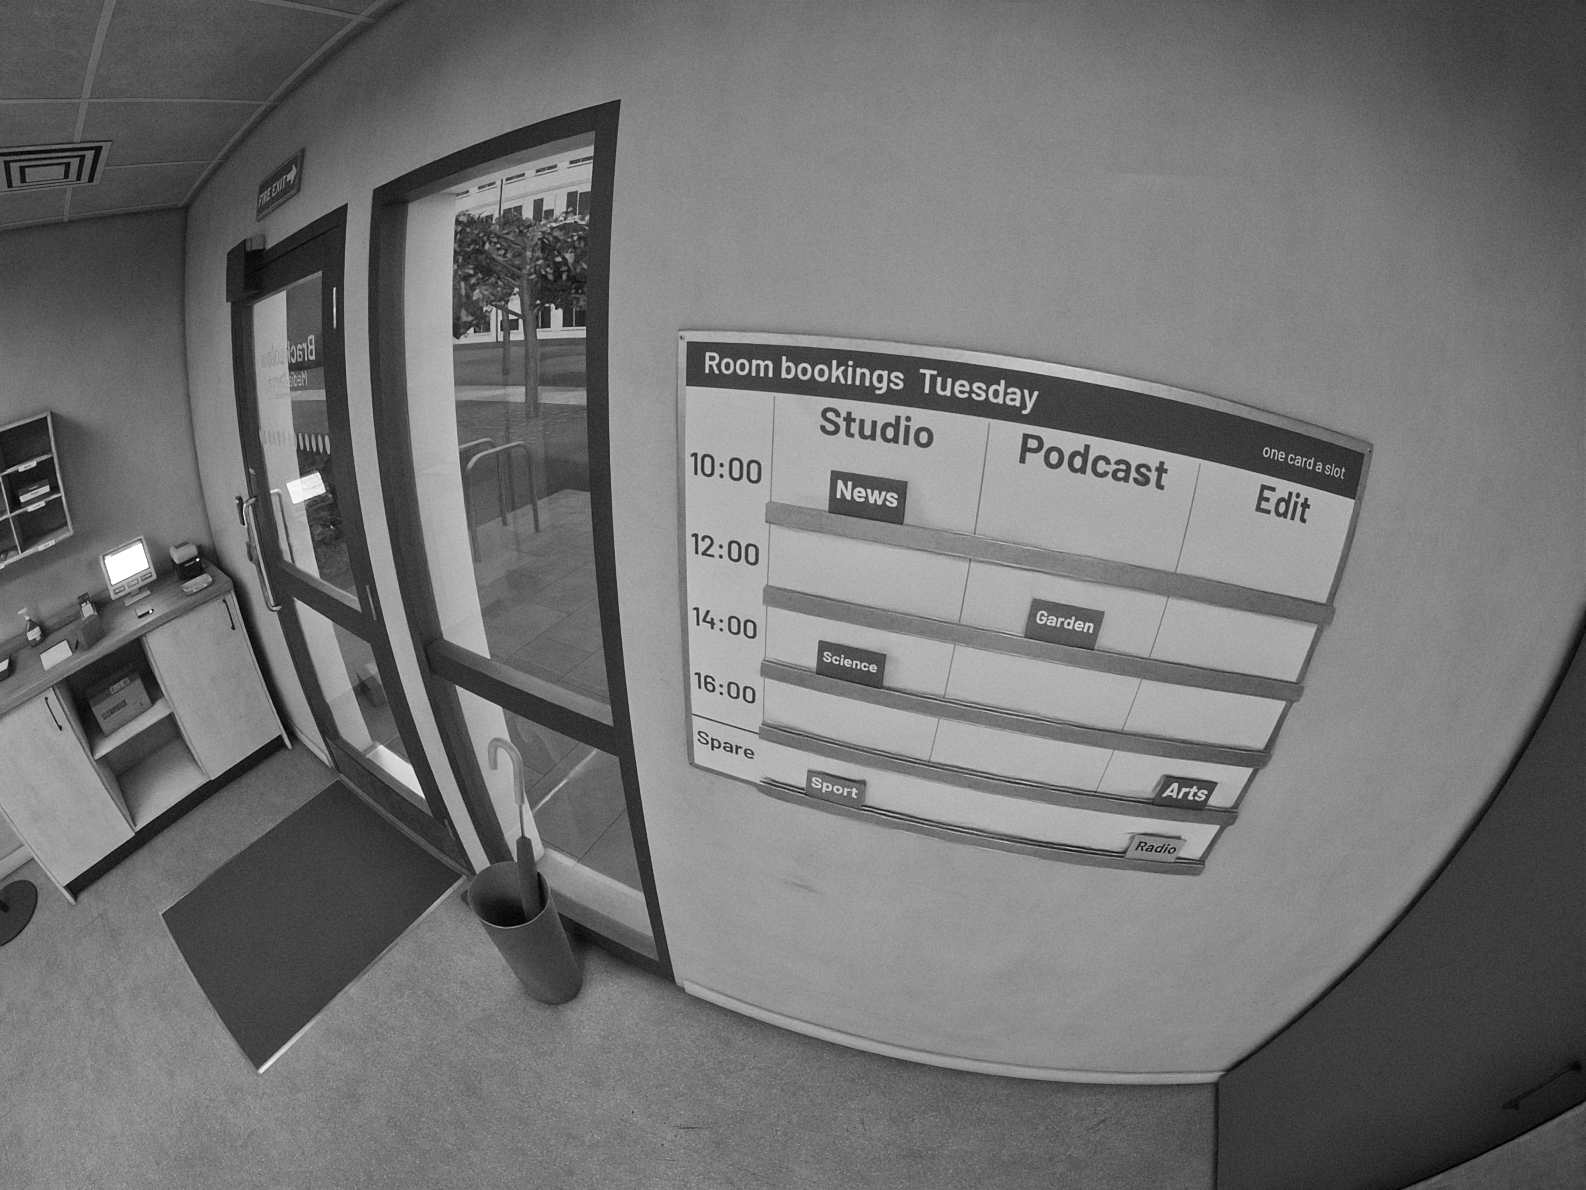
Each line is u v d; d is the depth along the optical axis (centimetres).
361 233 93.7
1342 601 53.8
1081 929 85.9
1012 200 56.3
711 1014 136.2
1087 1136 85.9
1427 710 49.5
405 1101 85.0
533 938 116.4
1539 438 30.8
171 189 111.0
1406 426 43.3
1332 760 59.1
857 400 70.4
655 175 69.8
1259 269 47.1
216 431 159.2
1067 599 68.6
